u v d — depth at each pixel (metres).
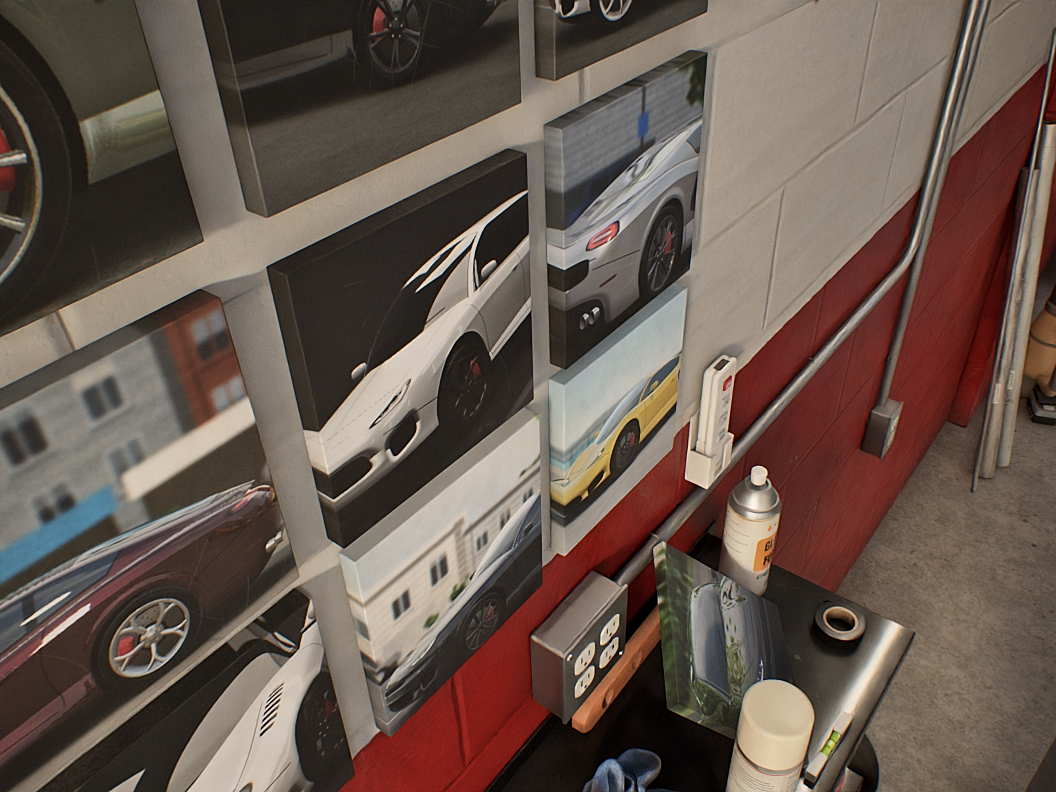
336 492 0.559
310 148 0.448
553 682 0.919
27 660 0.422
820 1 0.924
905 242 1.586
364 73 0.459
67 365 0.395
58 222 0.361
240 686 0.551
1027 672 2.124
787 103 0.950
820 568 2.042
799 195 1.077
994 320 2.614
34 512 0.398
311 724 0.626
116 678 0.470
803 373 1.322
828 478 1.770
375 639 0.652
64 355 0.402
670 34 0.715
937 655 2.170
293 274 0.468
